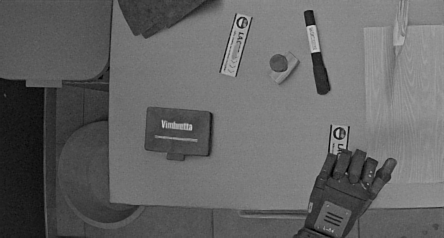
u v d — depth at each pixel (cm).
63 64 156.3
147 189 116.8
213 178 117.1
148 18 122.1
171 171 117.5
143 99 120.4
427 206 115.3
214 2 124.0
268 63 121.3
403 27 119.9
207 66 121.5
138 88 120.9
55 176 203.5
